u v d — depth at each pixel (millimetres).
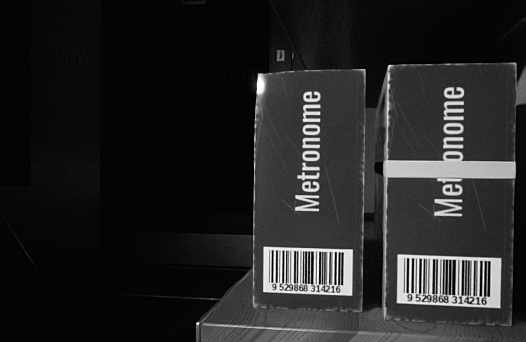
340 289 507
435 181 473
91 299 2551
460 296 472
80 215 3448
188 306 2444
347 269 506
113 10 3368
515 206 583
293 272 512
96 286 2794
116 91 3374
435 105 472
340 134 504
